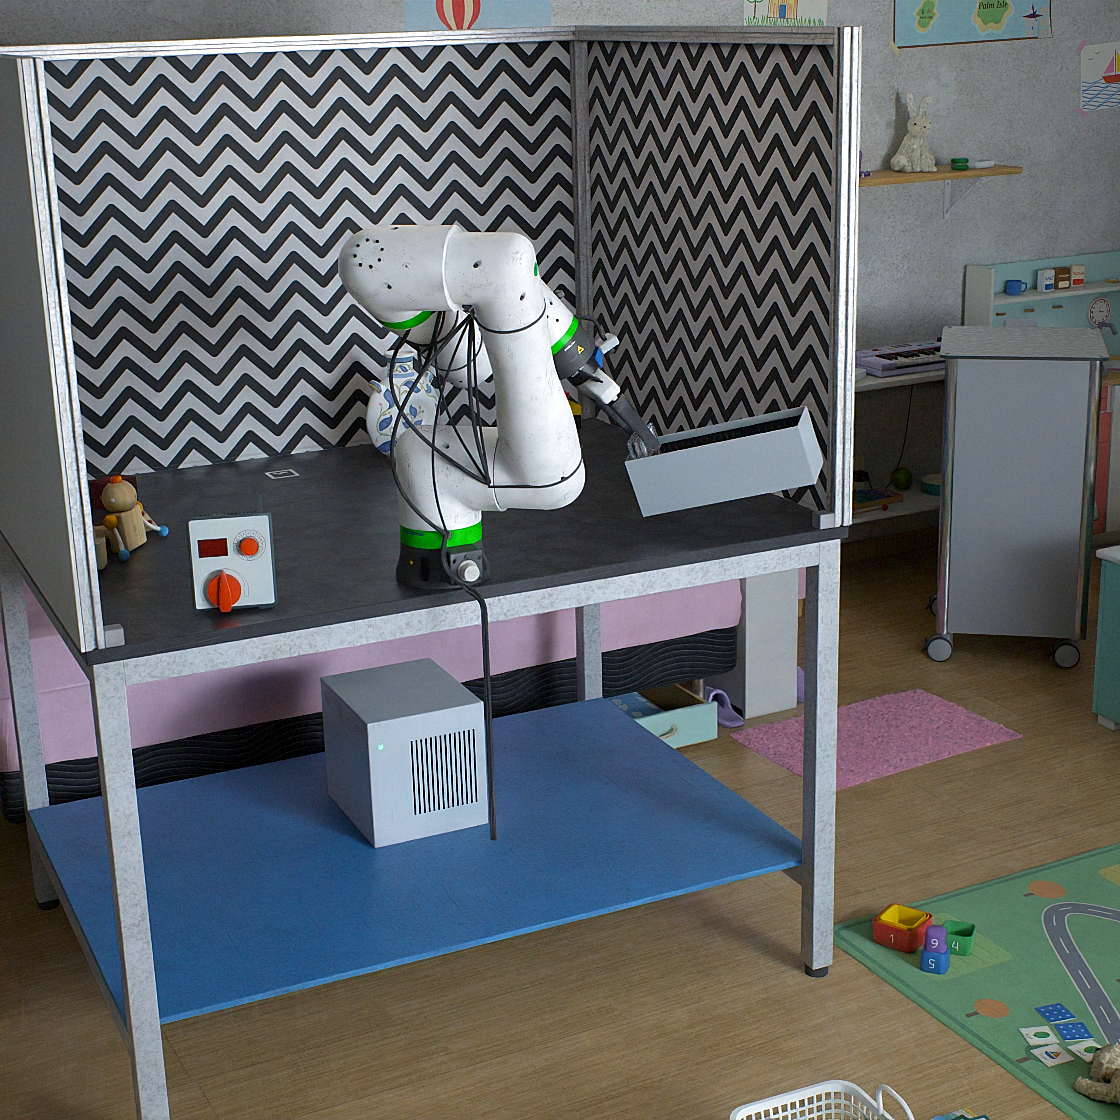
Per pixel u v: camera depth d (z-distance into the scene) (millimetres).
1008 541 5017
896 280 5884
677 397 3794
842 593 5772
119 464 3762
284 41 3655
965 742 4601
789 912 3786
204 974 3143
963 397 4929
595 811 3728
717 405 3645
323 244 3825
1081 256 6165
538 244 4030
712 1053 3291
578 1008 3450
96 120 3569
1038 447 4925
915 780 4398
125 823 2848
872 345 5905
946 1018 3374
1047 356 4841
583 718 4209
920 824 4166
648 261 3821
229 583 2875
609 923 3762
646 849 3556
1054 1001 3419
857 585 5845
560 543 3217
